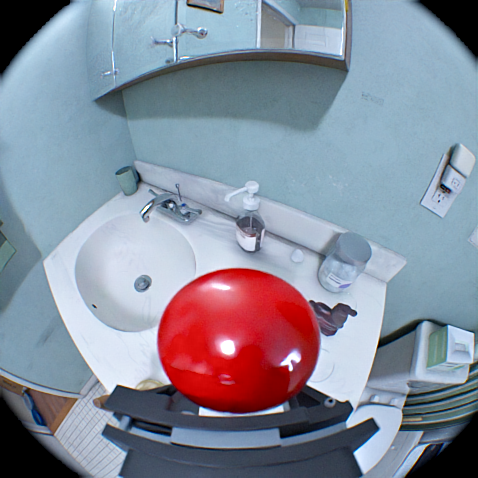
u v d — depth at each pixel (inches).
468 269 7.88
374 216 12.54
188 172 20.97
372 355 10.11
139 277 19.91
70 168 15.50
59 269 14.35
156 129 18.64
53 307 16.92
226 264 16.33
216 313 2.73
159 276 20.98
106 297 17.48
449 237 8.62
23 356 8.09
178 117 15.98
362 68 6.20
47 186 13.10
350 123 9.33
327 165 12.33
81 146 15.63
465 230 7.12
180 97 14.10
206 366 2.41
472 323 8.42
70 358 19.73
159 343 2.73
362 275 15.40
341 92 8.19
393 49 3.83
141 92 15.40
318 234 15.96
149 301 18.60
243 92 11.46
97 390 24.62
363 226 13.70
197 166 19.54
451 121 4.29
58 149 12.62
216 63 10.30
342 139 10.40
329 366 10.11
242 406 2.29
